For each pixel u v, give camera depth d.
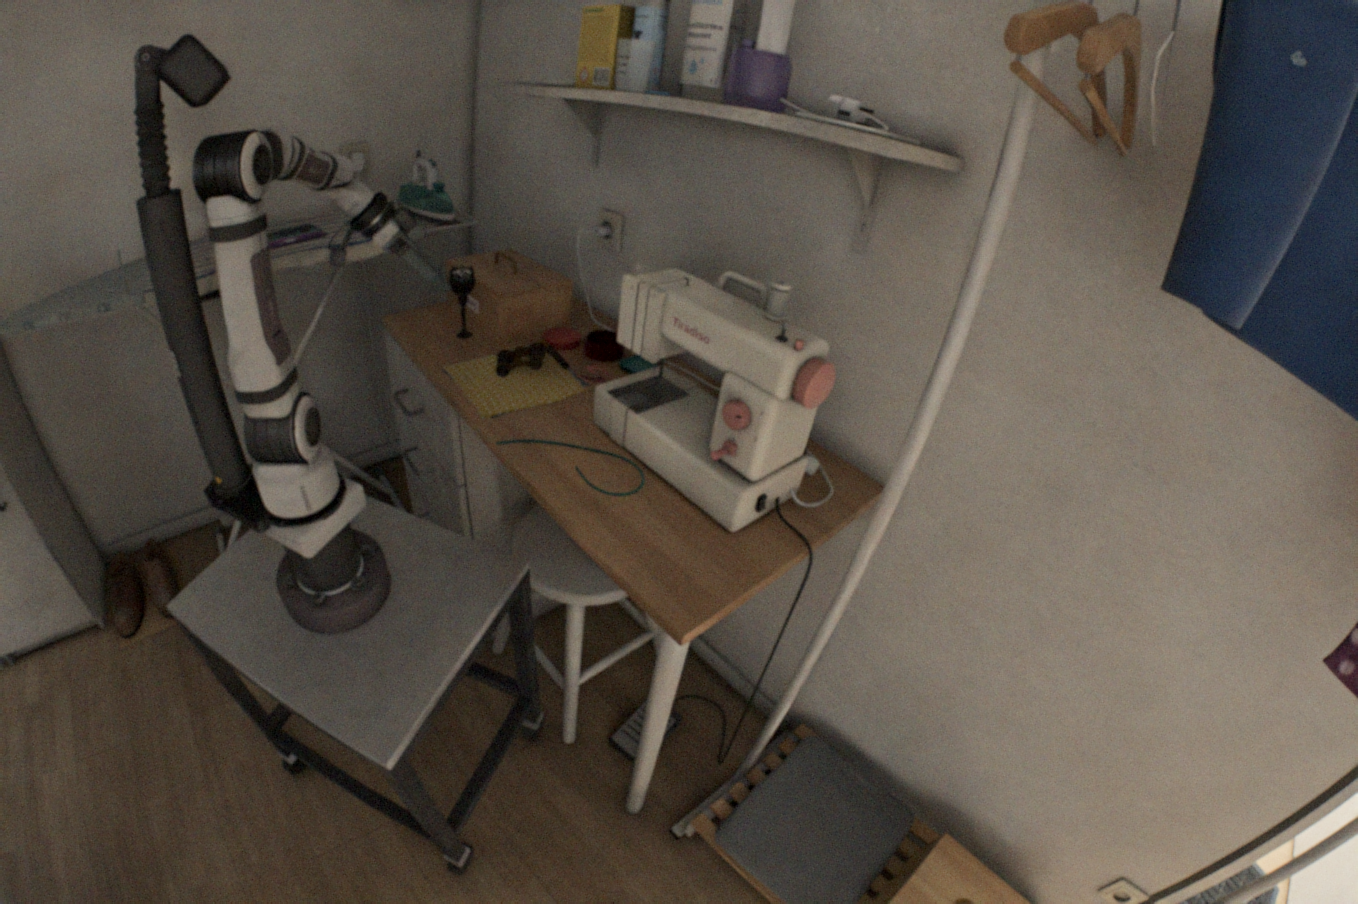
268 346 0.486
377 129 1.321
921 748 0.935
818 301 0.850
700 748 1.187
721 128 0.871
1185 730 0.525
